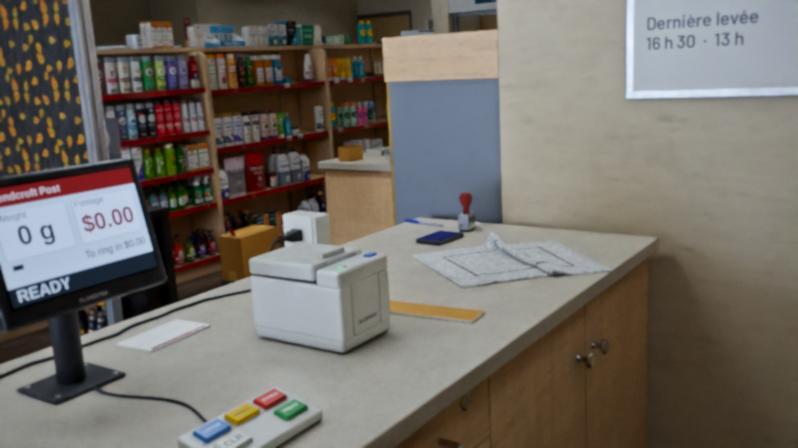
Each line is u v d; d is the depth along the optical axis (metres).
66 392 1.149
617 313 1.784
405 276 1.691
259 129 5.752
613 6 1.929
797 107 1.747
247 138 5.620
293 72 6.352
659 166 1.941
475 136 2.219
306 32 6.496
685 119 1.885
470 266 1.725
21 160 2.702
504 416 1.333
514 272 1.662
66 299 1.087
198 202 5.285
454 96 2.232
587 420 1.670
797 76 1.724
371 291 1.292
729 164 1.849
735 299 1.902
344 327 1.239
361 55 7.074
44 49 2.494
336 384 1.142
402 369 1.184
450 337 1.309
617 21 1.931
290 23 6.156
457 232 2.030
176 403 1.107
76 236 1.113
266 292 1.315
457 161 2.268
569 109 2.043
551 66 2.048
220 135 5.405
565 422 1.566
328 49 6.691
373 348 1.277
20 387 1.177
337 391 1.117
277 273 1.292
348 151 3.850
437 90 2.260
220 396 1.122
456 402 1.191
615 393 1.811
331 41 6.700
